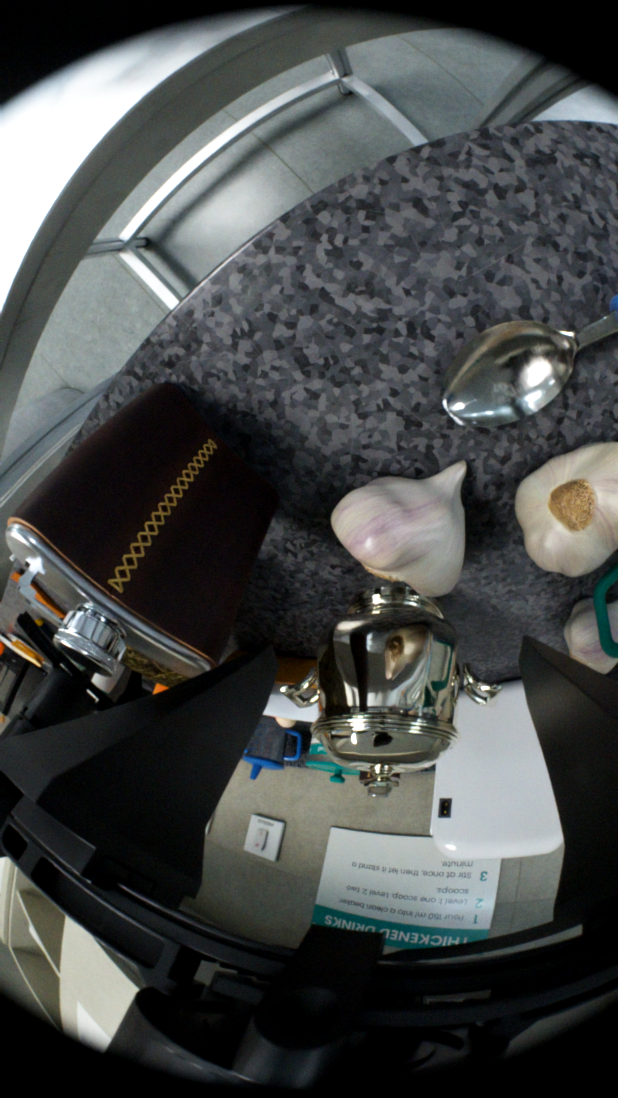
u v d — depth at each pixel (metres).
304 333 0.124
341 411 0.148
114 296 0.806
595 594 0.165
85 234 0.091
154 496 0.123
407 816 0.425
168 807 0.056
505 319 0.101
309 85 0.210
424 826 0.398
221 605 0.130
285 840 0.494
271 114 0.298
